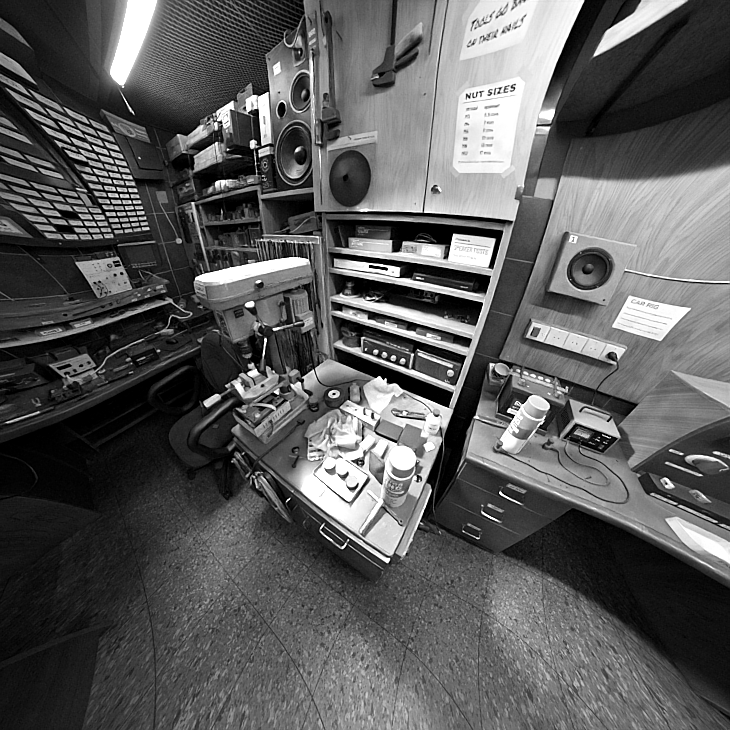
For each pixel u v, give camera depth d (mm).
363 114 619
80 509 957
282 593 875
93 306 1139
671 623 773
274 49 665
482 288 842
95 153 1088
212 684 658
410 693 651
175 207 1597
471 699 651
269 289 643
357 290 1157
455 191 611
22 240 996
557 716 652
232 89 992
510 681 680
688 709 711
